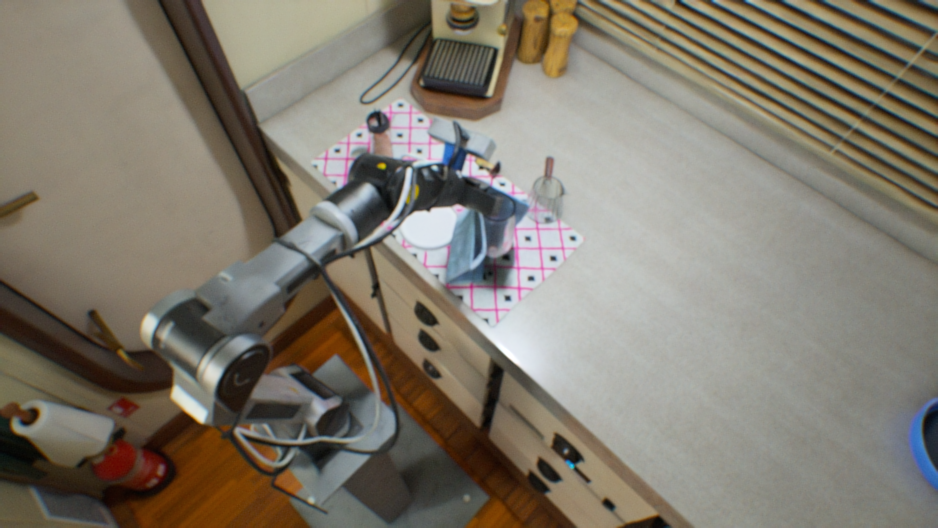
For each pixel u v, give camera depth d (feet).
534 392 3.076
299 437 2.183
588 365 2.987
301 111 3.930
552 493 4.354
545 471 3.852
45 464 4.578
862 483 2.694
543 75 4.145
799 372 2.979
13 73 2.924
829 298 3.209
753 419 2.847
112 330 4.621
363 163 1.913
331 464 2.670
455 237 2.946
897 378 2.967
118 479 4.796
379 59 4.217
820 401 2.899
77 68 3.136
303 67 3.822
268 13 3.415
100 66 3.219
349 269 4.664
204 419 1.619
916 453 2.736
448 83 3.756
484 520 5.327
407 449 5.617
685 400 2.895
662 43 3.711
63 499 4.655
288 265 1.634
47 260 3.770
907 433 2.819
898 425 2.839
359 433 2.746
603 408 2.869
